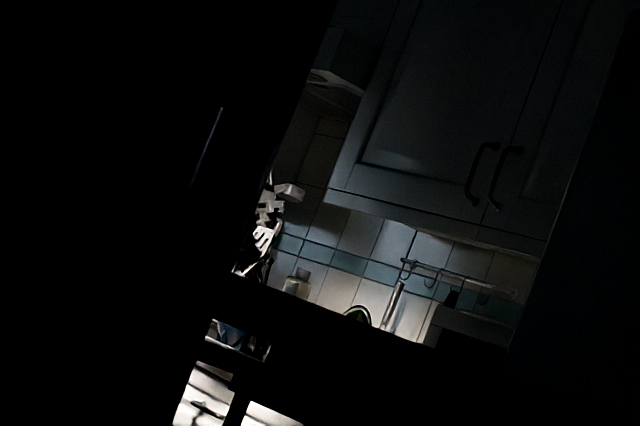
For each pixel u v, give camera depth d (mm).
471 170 2996
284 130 1088
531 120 2974
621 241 2204
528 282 3257
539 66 3014
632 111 2283
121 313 1046
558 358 2219
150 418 1061
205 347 2567
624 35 2357
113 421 1035
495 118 3067
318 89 3668
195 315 1068
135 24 792
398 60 3416
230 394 2989
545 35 3033
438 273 3452
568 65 2956
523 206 2902
